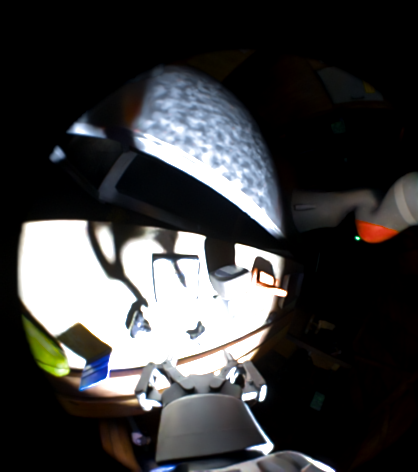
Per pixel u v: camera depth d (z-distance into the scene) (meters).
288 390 2.181
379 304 1.845
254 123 0.156
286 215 0.381
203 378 0.081
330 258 4.961
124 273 0.105
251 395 0.071
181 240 0.163
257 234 1.509
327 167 3.069
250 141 0.180
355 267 3.884
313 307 1.640
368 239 0.252
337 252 4.570
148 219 0.603
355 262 3.880
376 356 1.136
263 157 0.229
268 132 0.203
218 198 0.746
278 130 0.514
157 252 0.139
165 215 0.595
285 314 0.596
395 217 0.100
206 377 0.084
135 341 0.121
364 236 0.264
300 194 0.363
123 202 0.352
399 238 1.136
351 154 1.603
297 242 0.506
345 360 0.896
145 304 0.136
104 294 0.082
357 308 3.200
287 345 1.660
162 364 0.082
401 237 1.050
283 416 1.324
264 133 0.195
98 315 0.071
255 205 0.261
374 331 1.674
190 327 0.208
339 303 4.428
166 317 0.167
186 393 0.054
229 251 0.239
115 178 0.237
